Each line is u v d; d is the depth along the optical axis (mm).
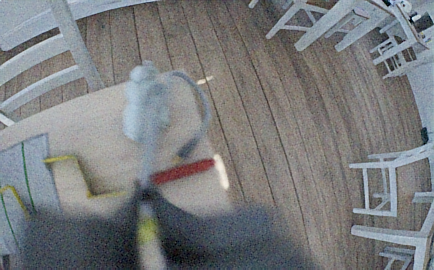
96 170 238
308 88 1366
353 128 1457
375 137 1560
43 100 825
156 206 92
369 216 1362
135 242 73
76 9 874
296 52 1411
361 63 1740
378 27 2322
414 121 2097
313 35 1202
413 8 1649
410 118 2037
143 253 233
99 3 938
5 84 726
